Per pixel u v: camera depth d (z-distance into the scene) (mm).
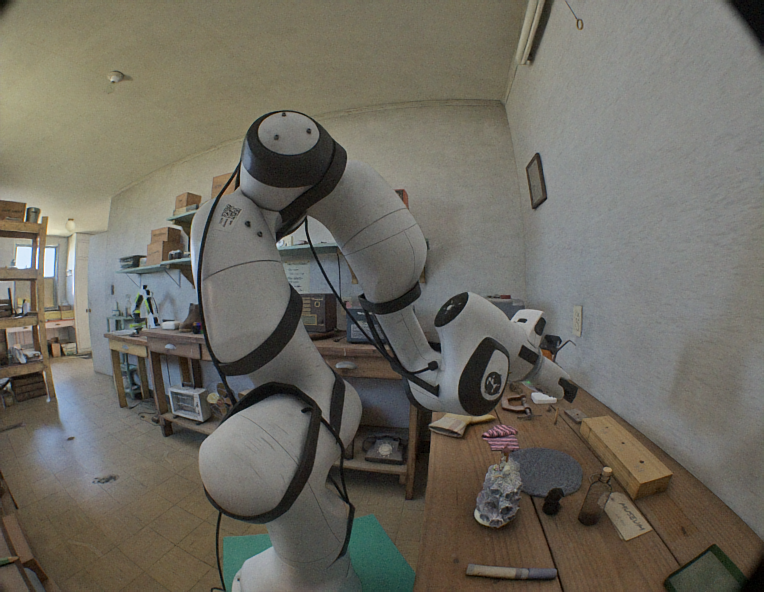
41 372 1911
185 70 1083
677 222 360
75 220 3022
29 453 830
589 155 707
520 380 447
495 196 1635
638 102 375
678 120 265
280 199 315
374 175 359
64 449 1100
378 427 1838
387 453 1411
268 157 259
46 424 1268
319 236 1911
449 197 1704
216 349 273
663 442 363
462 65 1250
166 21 669
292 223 371
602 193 678
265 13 824
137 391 2369
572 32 512
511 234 1625
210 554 792
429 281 1759
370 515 534
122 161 1895
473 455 546
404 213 358
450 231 1714
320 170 294
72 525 565
